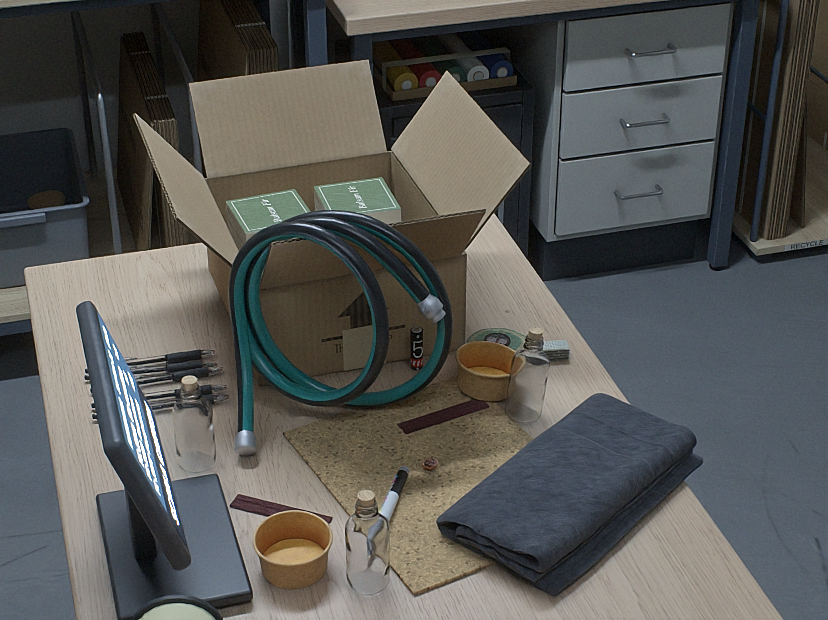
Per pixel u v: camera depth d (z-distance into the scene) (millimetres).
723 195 3515
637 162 3421
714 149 3485
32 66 3555
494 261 1877
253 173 1813
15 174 3486
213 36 3360
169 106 3142
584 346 1715
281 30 3685
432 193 1739
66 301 1800
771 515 2862
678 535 1440
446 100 1799
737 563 1406
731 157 3467
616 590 1376
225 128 1811
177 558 1276
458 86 1790
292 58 3730
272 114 1828
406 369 1677
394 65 3267
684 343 3362
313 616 1348
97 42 3570
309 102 1841
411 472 1516
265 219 1749
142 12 3564
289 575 1365
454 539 1425
